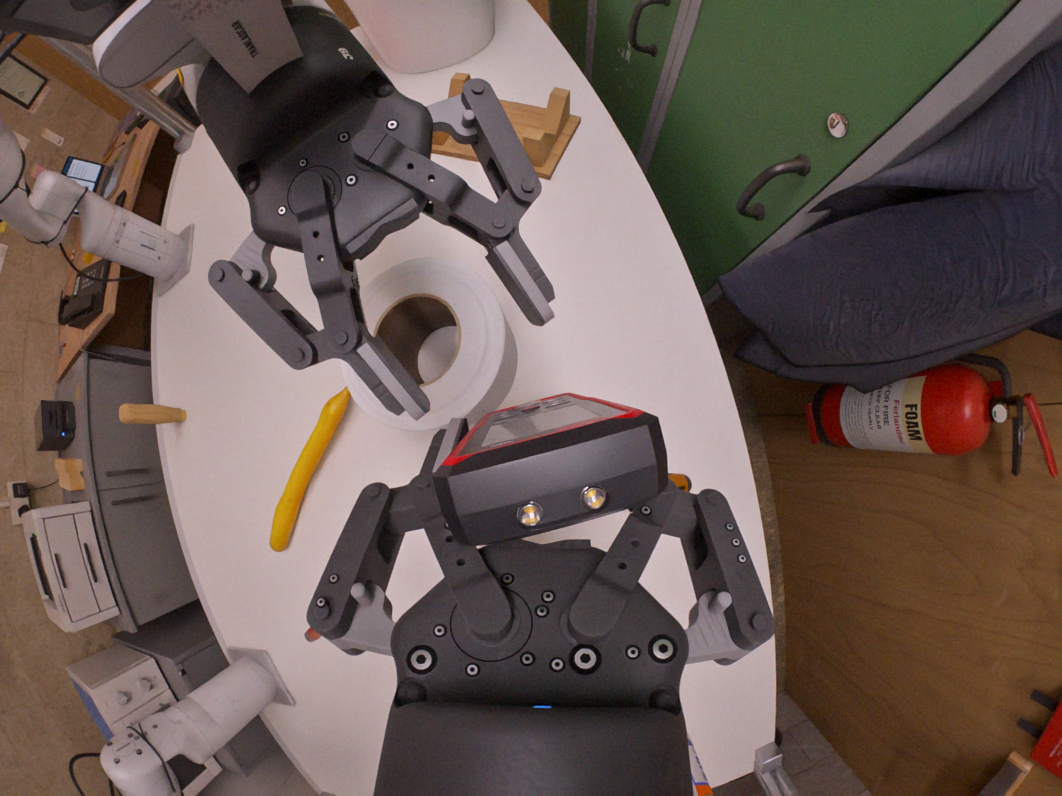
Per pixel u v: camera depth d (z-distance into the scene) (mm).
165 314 433
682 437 368
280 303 118
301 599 388
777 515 1090
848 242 197
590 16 412
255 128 72
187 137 444
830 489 773
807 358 356
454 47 379
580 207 388
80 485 494
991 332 156
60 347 556
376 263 401
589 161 390
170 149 838
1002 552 223
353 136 99
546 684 69
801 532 941
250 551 396
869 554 613
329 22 69
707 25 215
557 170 392
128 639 537
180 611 844
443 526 102
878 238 170
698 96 303
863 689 551
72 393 532
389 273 287
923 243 136
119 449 652
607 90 519
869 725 475
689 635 82
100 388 604
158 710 384
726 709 341
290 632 387
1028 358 180
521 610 86
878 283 195
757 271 312
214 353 416
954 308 140
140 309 946
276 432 400
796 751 695
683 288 375
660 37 295
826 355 323
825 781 496
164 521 768
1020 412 175
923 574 421
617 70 445
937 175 95
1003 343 225
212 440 409
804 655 908
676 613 357
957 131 73
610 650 76
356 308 134
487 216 121
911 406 354
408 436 387
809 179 217
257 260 106
